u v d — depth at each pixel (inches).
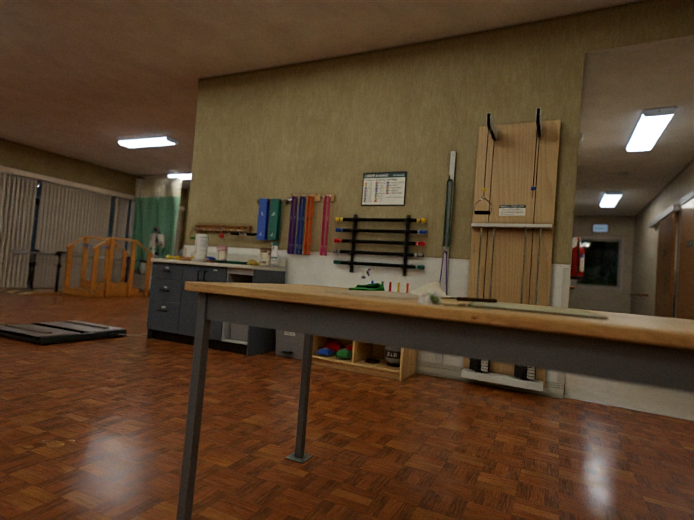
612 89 161.15
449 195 151.66
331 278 170.18
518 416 111.24
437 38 157.85
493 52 149.61
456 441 90.10
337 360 148.57
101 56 194.02
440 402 117.93
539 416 112.87
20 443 75.67
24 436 78.55
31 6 160.81
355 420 97.93
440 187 154.23
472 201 149.12
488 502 66.30
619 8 134.64
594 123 193.69
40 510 56.68
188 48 179.58
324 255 168.97
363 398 115.86
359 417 100.19
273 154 186.53
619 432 105.84
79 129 308.26
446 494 67.57
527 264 138.65
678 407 136.03
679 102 168.89
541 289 136.46
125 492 61.77
